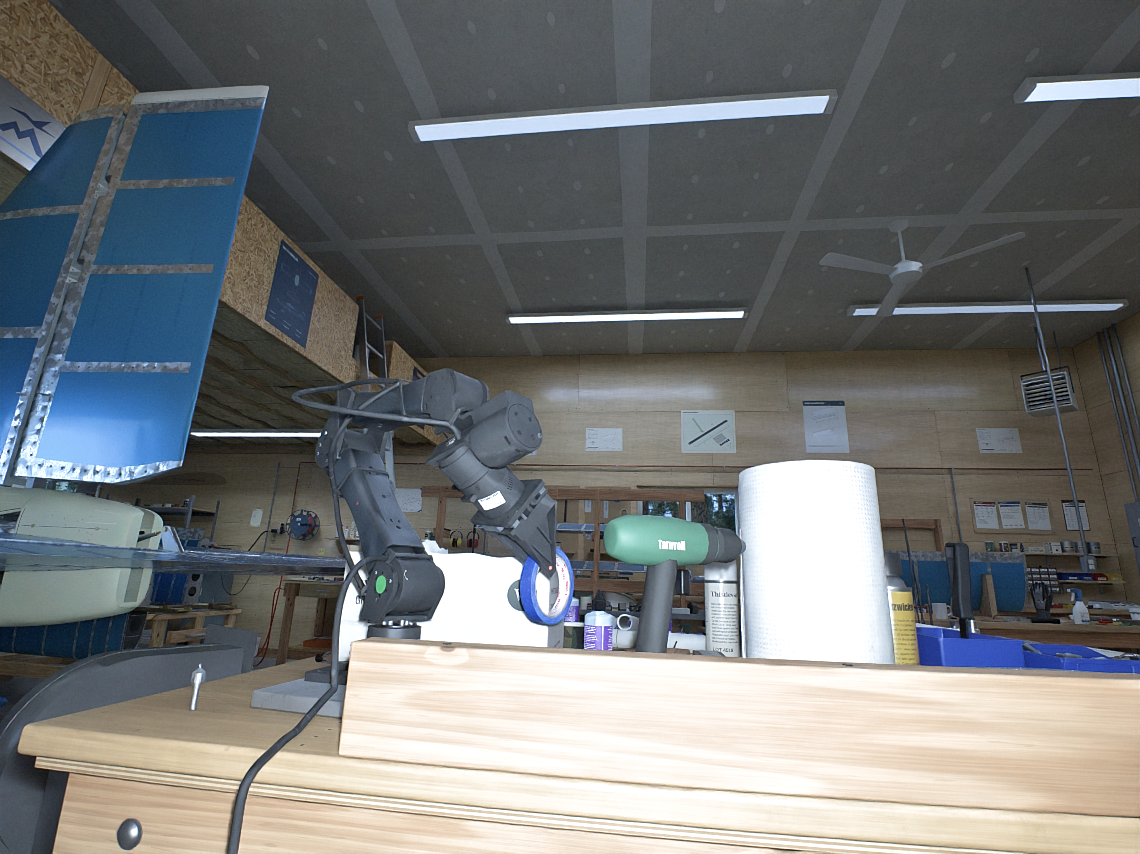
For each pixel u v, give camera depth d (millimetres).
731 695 411
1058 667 664
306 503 6641
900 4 2491
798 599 659
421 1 2571
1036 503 5576
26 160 2087
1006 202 3755
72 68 2258
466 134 3239
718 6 2544
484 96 3089
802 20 2590
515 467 6419
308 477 6729
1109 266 4433
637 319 5504
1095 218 3866
